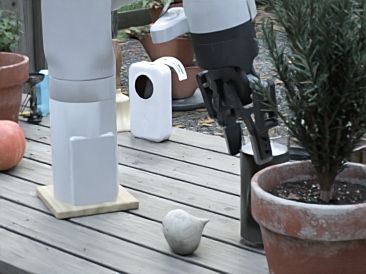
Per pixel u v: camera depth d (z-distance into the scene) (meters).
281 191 1.022
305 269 0.953
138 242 1.217
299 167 1.055
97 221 1.290
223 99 1.158
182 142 1.658
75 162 1.297
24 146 1.512
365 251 0.947
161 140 1.653
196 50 1.115
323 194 0.988
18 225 1.276
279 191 1.017
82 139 1.293
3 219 1.298
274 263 0.982
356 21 1.009
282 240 0.955
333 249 0.935
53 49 1.271
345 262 0.944
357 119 0.944
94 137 1.299
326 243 0.932
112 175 1.322
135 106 1.669
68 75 1.274
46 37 1.271
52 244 1.212
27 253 1.182
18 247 1.201
